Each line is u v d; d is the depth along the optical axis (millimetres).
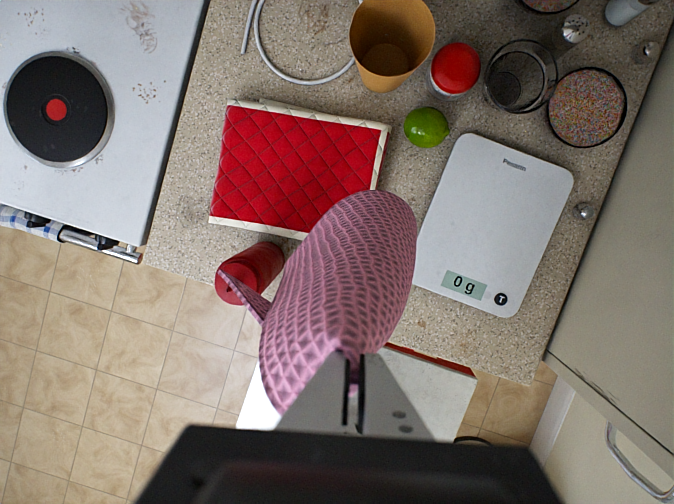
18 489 1745
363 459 86
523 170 624
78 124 646
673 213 504
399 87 634
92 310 1643
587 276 635
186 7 628
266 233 666
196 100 646
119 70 642
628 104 625
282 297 284
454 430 903
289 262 409
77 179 664
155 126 650
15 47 643
